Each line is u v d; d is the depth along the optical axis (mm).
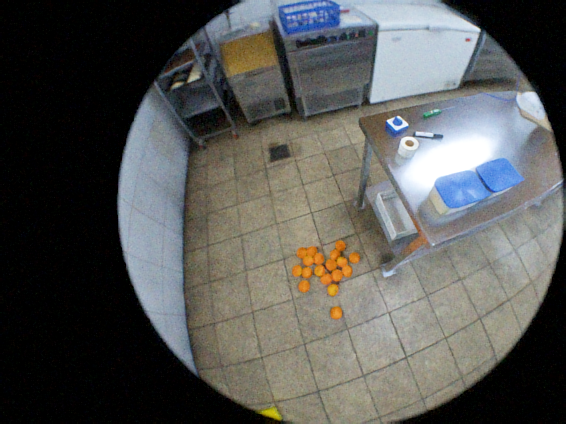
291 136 2057
